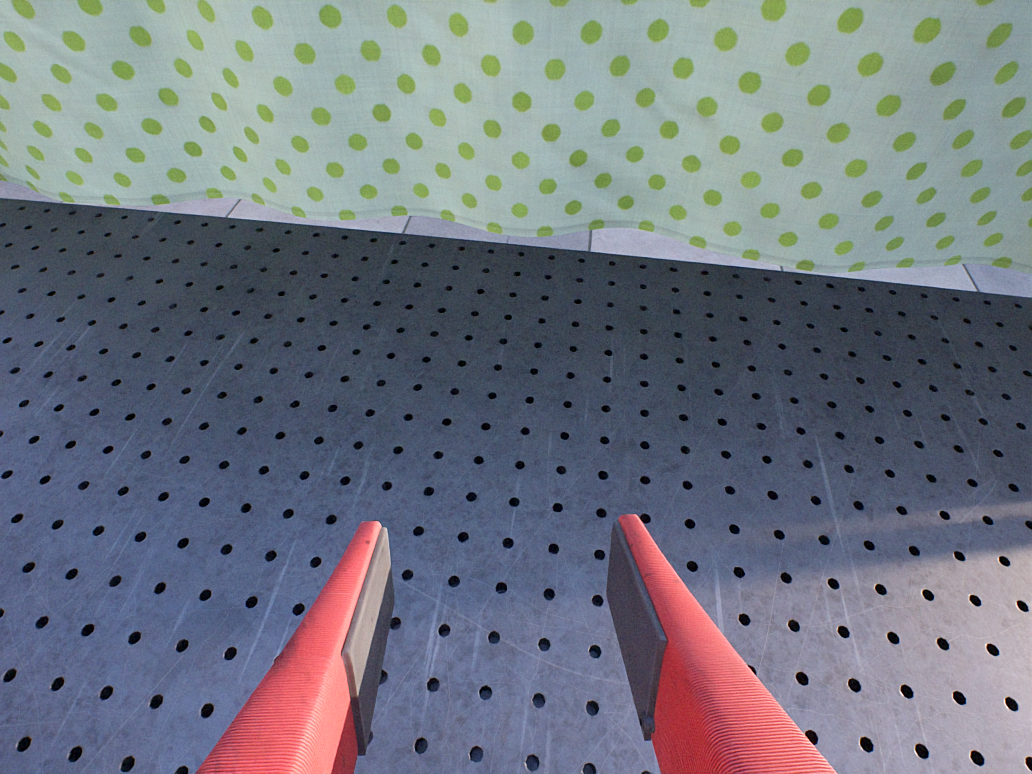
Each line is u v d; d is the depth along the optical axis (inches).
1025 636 10.90
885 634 10.89
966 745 9.71
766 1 12.87
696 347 15.60
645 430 13.81
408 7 14.05
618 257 17.99
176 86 16.52
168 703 9.86
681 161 16.63
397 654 10.49
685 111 15.52
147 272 17.06
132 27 15.19
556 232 18.56
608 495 12.67
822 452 13.52
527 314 16.26
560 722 9.85
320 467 12.95
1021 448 13.72
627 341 15.68
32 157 18.01
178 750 9.43
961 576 11.65
